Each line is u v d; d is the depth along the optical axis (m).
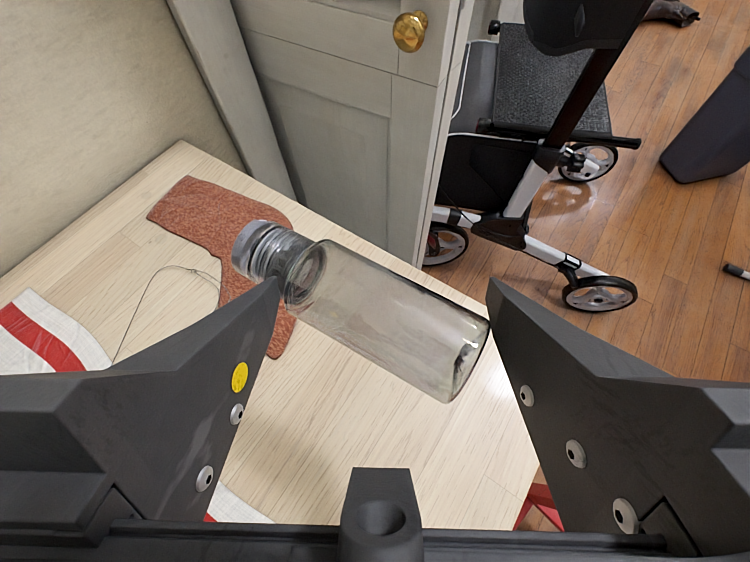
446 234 1.405
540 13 0.593
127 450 0.064
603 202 1.451
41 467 0.058
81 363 0.326
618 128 1.653
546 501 0.713
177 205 0.408
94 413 0.056
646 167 1.532
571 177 1.487
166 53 0.407
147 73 0.401
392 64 0.394
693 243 1.343
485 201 1.025
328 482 0.274
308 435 0.291
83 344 0.335
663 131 1.632
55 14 0.315
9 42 0.300
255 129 0.552
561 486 0.087
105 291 0.363
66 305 0.357
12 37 0.300
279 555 0.056
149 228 0.400
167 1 0.377
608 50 0.576
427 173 0.517
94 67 0.357
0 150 0.329
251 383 0.110
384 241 0.739
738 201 1.428
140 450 0.067
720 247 1.330
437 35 0.344
